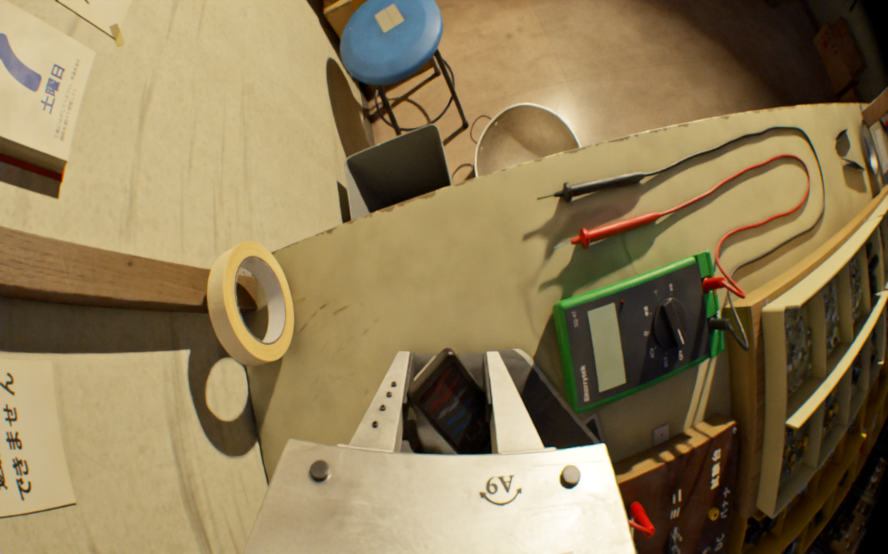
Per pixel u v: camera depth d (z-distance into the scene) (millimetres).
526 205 299
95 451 161
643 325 221
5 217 105
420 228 328
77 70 157
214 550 244
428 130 738
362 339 335
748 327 180
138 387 226
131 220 250
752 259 209
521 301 293
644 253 259
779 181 195
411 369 161
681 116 874
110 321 210
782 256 191
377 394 144
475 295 306
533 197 298
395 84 1230
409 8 738
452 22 1186
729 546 165
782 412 126
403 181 951
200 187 358
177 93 325
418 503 76
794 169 182
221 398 329
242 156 454
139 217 260
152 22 272
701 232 238
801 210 176
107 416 184
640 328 222
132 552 155
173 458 241
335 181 797
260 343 292
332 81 907
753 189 213
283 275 360
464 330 306
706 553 158
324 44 894
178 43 323
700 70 841
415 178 948
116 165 233
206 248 356
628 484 207
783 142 190
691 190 245
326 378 343
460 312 309
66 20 142
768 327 157
